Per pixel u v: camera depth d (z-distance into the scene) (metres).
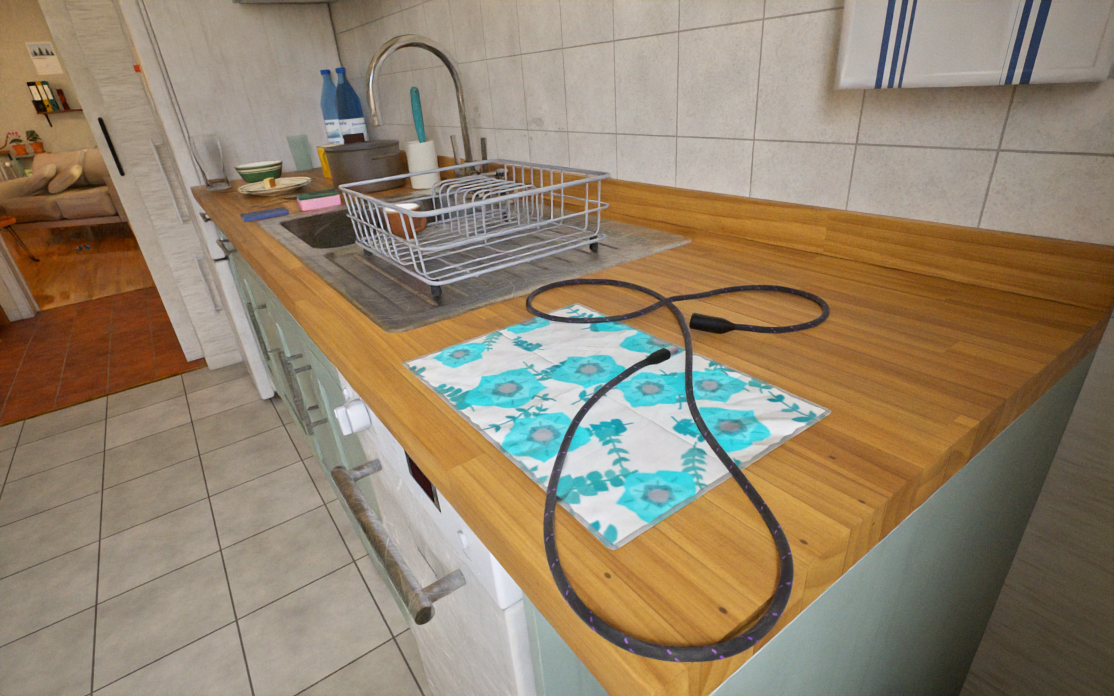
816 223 0.752
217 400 2.457
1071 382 0.546
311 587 1.481
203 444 2.148
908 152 0.651
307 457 2.015
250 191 1.581
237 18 1.878
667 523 0.339
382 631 1.343
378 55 1.097
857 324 0.561
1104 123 0.513
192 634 1.379
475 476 0.394
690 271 0.743
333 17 2.024
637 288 0.689
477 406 0.477
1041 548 0.669
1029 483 0.592
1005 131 0.573
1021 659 0.731
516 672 0.527
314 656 1.298
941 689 0.706
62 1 2.171
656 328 0.591
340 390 0.927
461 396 0.494
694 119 0.881
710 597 0.290
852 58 0.600
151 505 1.842
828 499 0.346
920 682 0.607
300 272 0.886
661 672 0.256
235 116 1.963
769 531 0.327
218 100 1.921
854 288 0.645
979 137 0.592
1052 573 0.668
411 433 0.453
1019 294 0.593
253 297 1.811
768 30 0.740
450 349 0.583
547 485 0.378
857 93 0.676
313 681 1.243
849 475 0.364
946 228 0.628
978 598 0.643
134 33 1.745
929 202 0.650
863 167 0.697
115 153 2.372
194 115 1.897
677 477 0.374
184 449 2.127
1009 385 0.442
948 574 0.511
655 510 0.348
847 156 0.709
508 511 0.359
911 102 0.633
